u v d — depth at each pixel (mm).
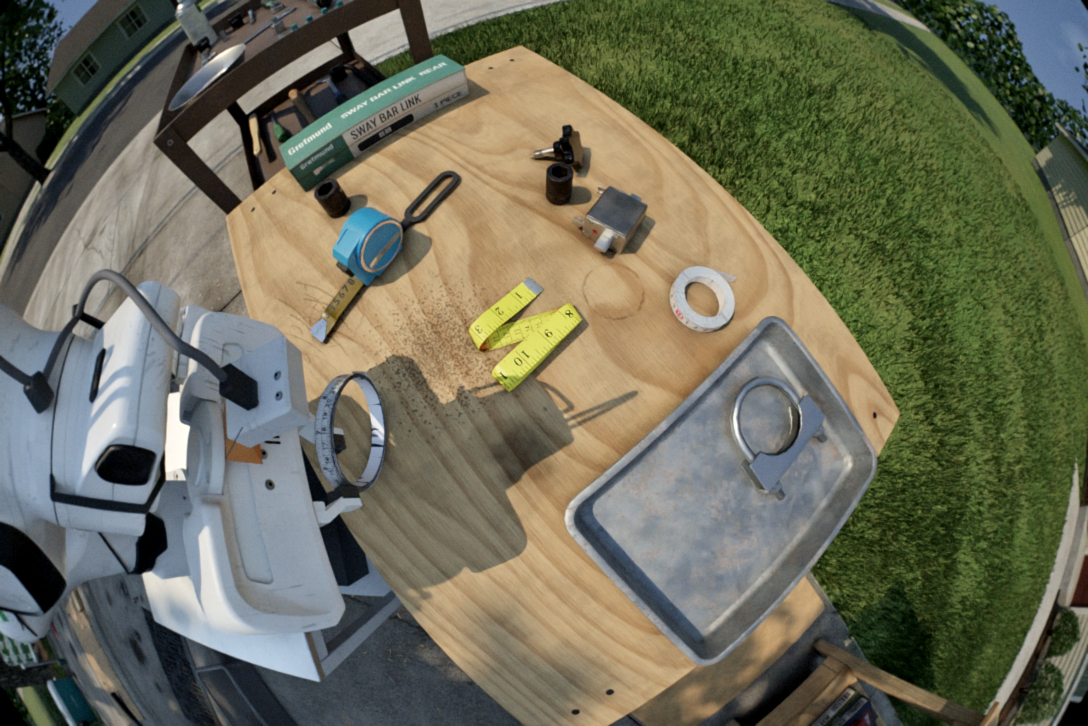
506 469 289
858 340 1043
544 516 278
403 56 1487
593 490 252
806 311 332
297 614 113
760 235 358
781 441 291
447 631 246
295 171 334
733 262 346
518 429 298
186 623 278
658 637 245
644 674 234
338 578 555
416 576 260
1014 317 1095
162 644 604
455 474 287
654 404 305
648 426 299
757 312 331
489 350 315
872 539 809
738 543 265
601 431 298
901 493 867
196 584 94
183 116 241
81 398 55
